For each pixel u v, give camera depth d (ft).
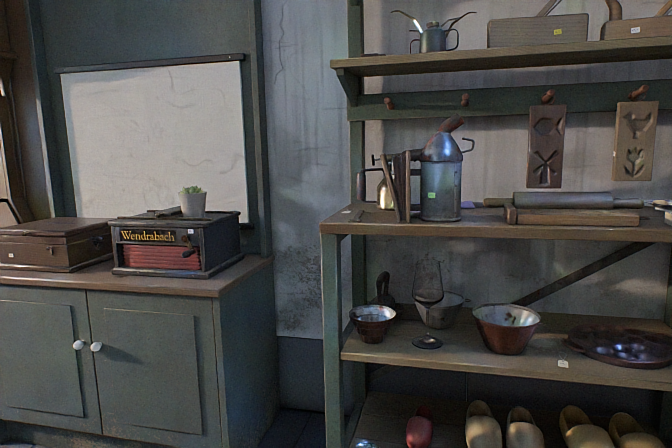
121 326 4.575
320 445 5.179
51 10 5.666
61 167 6.024
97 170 5.847
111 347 4.651
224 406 4.446
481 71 4.673
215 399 4.459
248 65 5.162
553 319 4.630
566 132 4.575
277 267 5.611
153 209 5.740
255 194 5.406
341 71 4.147
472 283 5.057
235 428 4.639
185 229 4.504
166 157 5.571
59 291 4.712
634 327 4.389
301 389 5.818
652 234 3.222
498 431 4.266
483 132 4.766
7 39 5.724
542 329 4.407
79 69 5.634
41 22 5.732
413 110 4.618
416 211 4.228
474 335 4.295
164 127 5.509
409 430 4.423
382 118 4.707
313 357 5.699
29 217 6.075
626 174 4.101
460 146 4.846
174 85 5.384
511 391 5.155
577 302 4.820
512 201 3.978
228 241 4.977
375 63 3.999
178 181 5.586
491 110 4.438
